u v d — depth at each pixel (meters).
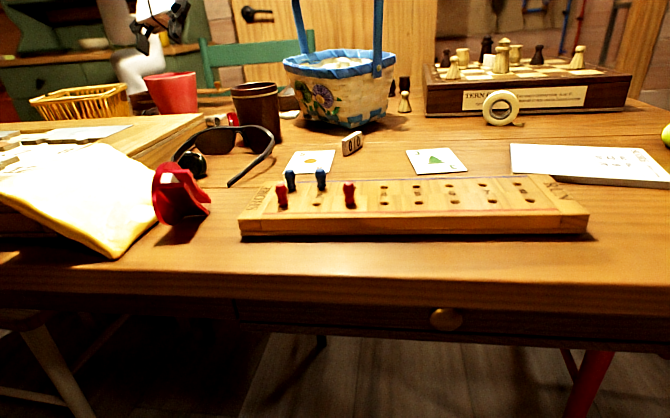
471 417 0.914
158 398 1.027
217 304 0.398
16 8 1.887
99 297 0.419
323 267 0.291
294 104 0.820
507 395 0.959
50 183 0.335
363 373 1.051
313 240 0.328
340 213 0.325
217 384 1.054
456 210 0.313
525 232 0.306
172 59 1.661
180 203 0.363
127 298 0.414
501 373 1.018
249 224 0.331
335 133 0.639
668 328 0.331
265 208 0.345
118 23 1.193
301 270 0.289
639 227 0.309
